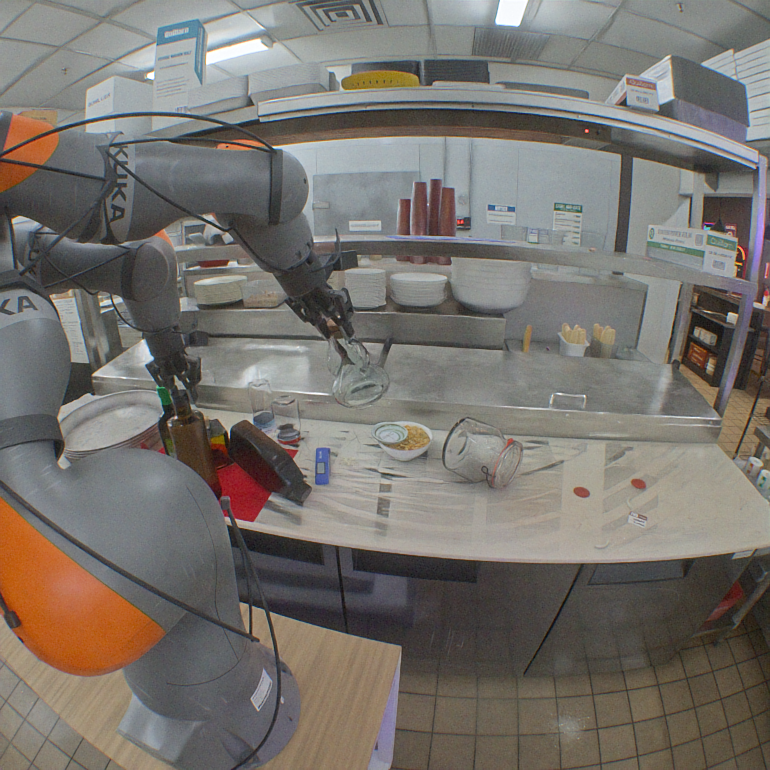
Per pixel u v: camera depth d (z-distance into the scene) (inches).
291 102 36.71
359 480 36.66
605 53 80.82
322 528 30.59
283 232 19.87
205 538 11.61
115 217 13.40
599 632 35.34
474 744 38.01
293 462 34.17
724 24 38.44
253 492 34.50
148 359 56.42
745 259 194.80
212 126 39.69
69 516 8.19
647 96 28.47
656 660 37.39
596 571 32.30
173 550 10.09
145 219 14.49
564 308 65.49
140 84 45.18
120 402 47.80
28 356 8.98
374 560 35.68
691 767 24.03
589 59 88.37
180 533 10.55
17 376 8.48
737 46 44.06
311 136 49.17
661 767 26.50
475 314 57.40
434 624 37.88
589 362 52.26
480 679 47.90
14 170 8.58
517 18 68.90
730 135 28.37
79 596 7.43
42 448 8.63
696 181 44.85
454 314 57.14
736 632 43.33
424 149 123.59
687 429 39.75
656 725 33.64
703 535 26.21
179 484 11.53
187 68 37.92
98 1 41.55
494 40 87.63
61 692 13.97
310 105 36.64
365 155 127.62
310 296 24.44
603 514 30.69
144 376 51.28
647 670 43.37
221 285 62.82
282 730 14.92
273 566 37.94
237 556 38.46
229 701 12.58
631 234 121.52
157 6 53.96
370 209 132.22
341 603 38.74
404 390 46.48
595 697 41.56
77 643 7.02
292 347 58.23
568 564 31.37
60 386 10.39
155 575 9.29
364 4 70.54
